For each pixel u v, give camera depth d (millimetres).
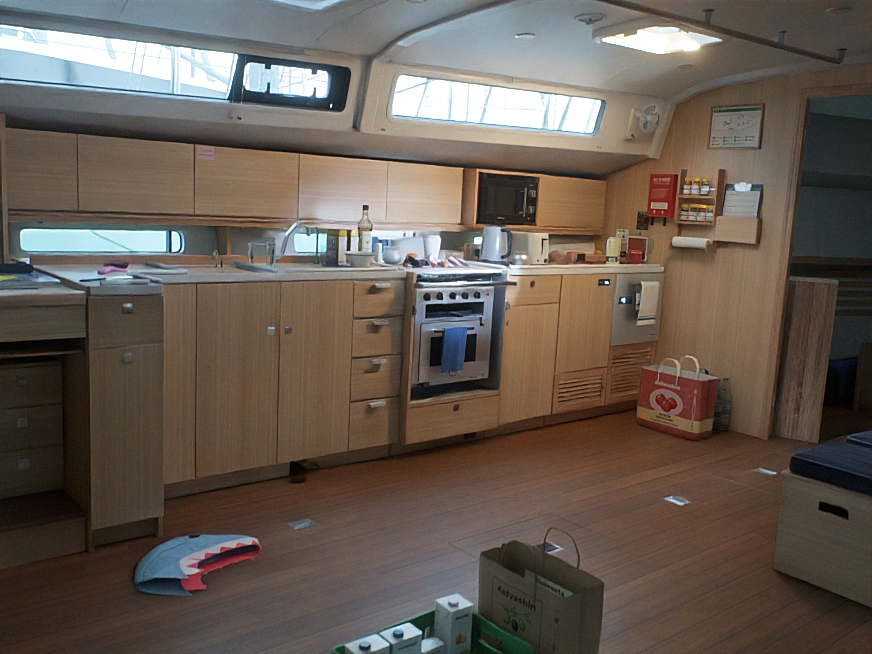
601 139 4771
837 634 2471
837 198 6480
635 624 2468
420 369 3924
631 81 4543
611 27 3476
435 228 4509
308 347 3516
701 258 4873
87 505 2747
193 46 3300
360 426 3757
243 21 3241
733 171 4682
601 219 5380
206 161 3623
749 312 4655
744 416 4716
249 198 3779
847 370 5560
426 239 4290
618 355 4921
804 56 4119
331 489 3475
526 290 4318
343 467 3766
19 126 3231
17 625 2283
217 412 3291
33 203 3204
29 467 2847
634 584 2734
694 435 4509
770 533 3240
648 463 4066
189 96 3406
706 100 4788
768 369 4573
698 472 3964
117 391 2720
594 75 4372
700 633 2435
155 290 2748
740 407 4732
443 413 4006
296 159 3902
